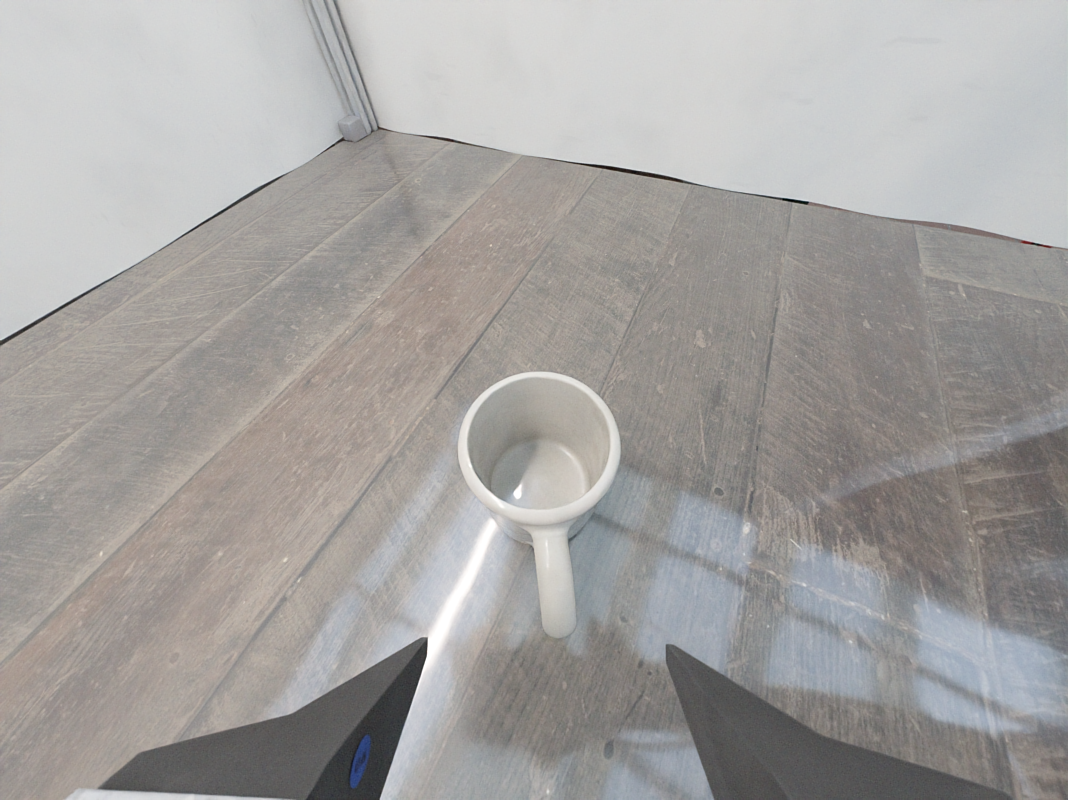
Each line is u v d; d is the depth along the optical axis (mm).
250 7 421
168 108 393
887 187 374
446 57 469
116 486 255
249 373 309
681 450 251
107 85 349
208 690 187
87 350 334
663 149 445
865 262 353
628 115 432
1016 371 274
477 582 210
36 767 174
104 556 228
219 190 460
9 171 314
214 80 417
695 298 335
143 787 56
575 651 190
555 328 322
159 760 61
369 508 238
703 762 83
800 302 326
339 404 286
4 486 259
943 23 285
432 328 329
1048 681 174
